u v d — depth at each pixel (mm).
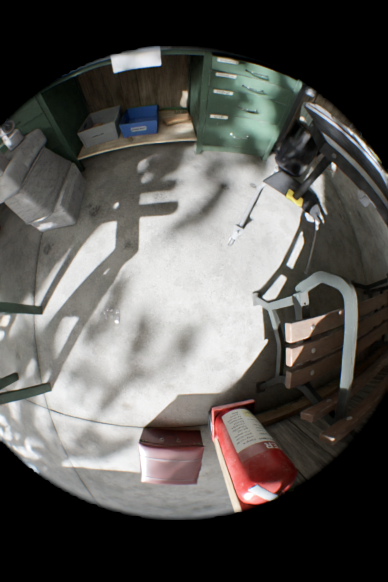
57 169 713
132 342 841
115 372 809
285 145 873
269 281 895
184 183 1020
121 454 689
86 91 659
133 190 1014
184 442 622
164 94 884
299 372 402
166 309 872
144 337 846
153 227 958
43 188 641
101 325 857
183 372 811
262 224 962
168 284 896
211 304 875
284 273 903
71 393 774
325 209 1005
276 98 483
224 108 655
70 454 655
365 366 585
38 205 651
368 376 257
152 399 781
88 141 902
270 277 899
